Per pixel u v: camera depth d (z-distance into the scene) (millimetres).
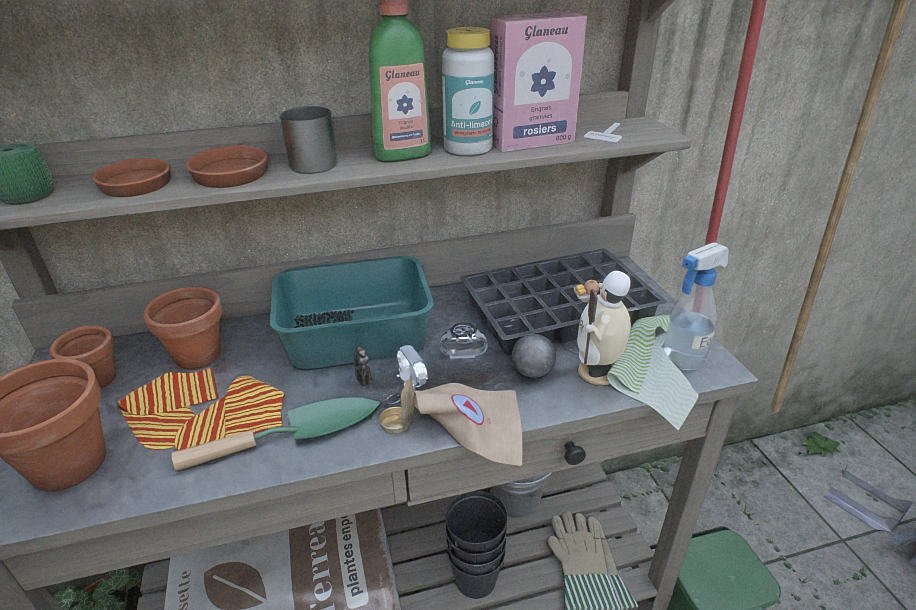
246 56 989
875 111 1405
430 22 1037
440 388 929
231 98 1018
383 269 1143
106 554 838
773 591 1365
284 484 827
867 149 1462
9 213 839
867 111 1277
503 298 1122
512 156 1000
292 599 1254
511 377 1001
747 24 1199
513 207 1282
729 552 1447
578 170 1276
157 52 952
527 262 1269
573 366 1023
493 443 878
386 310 1164
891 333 1906
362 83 1062
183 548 873
